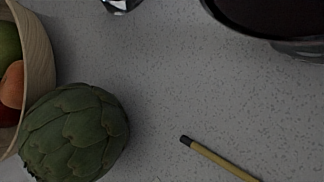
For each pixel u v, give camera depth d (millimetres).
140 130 288
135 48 288
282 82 208
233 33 228
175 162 264
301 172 202
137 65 287
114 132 242
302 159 202
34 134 221
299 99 201
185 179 259
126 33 294
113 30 304
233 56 228
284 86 207
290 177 207
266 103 215
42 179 226
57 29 361
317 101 195
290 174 207
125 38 295
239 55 225
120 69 301
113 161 251
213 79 239
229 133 233
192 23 249
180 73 258
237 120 228
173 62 262
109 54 309
